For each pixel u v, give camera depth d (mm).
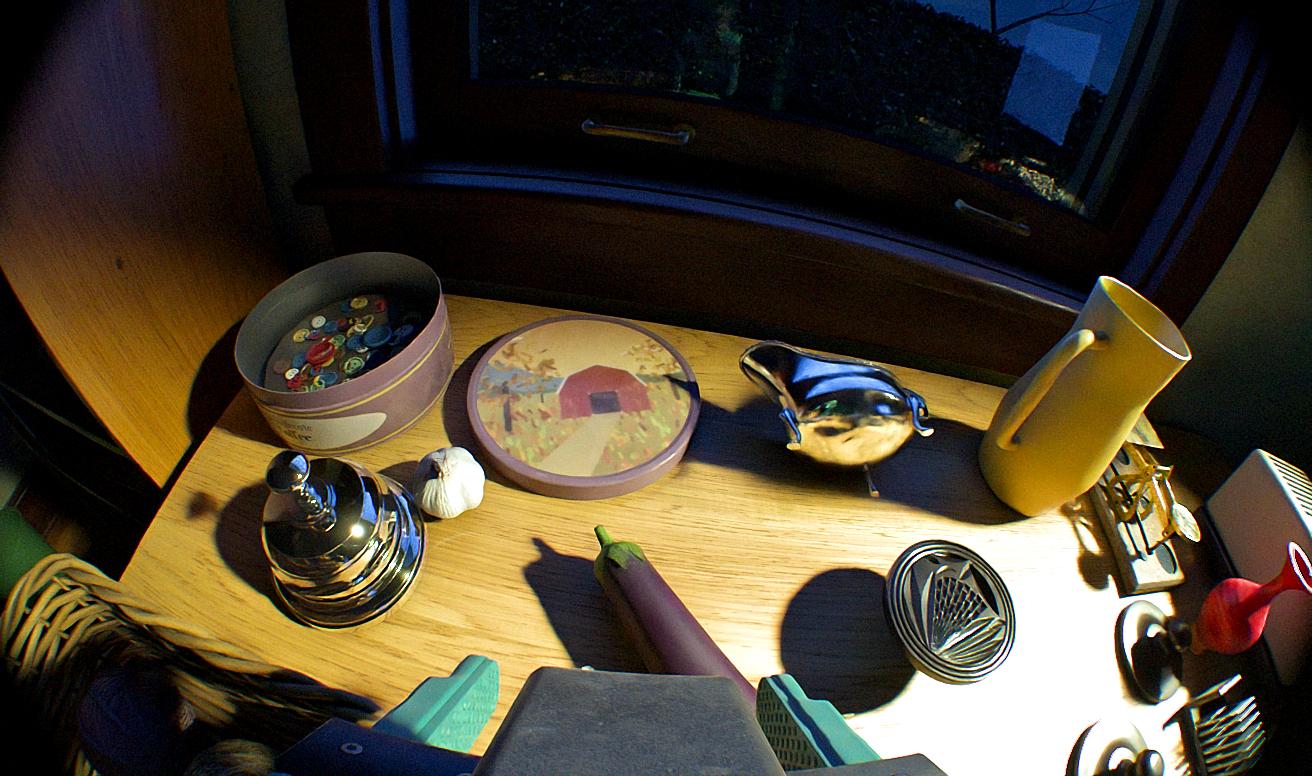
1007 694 247
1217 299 361
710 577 307
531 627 269
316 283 398
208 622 217
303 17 281
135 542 751
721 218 393
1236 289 341
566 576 296
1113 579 312
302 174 418
